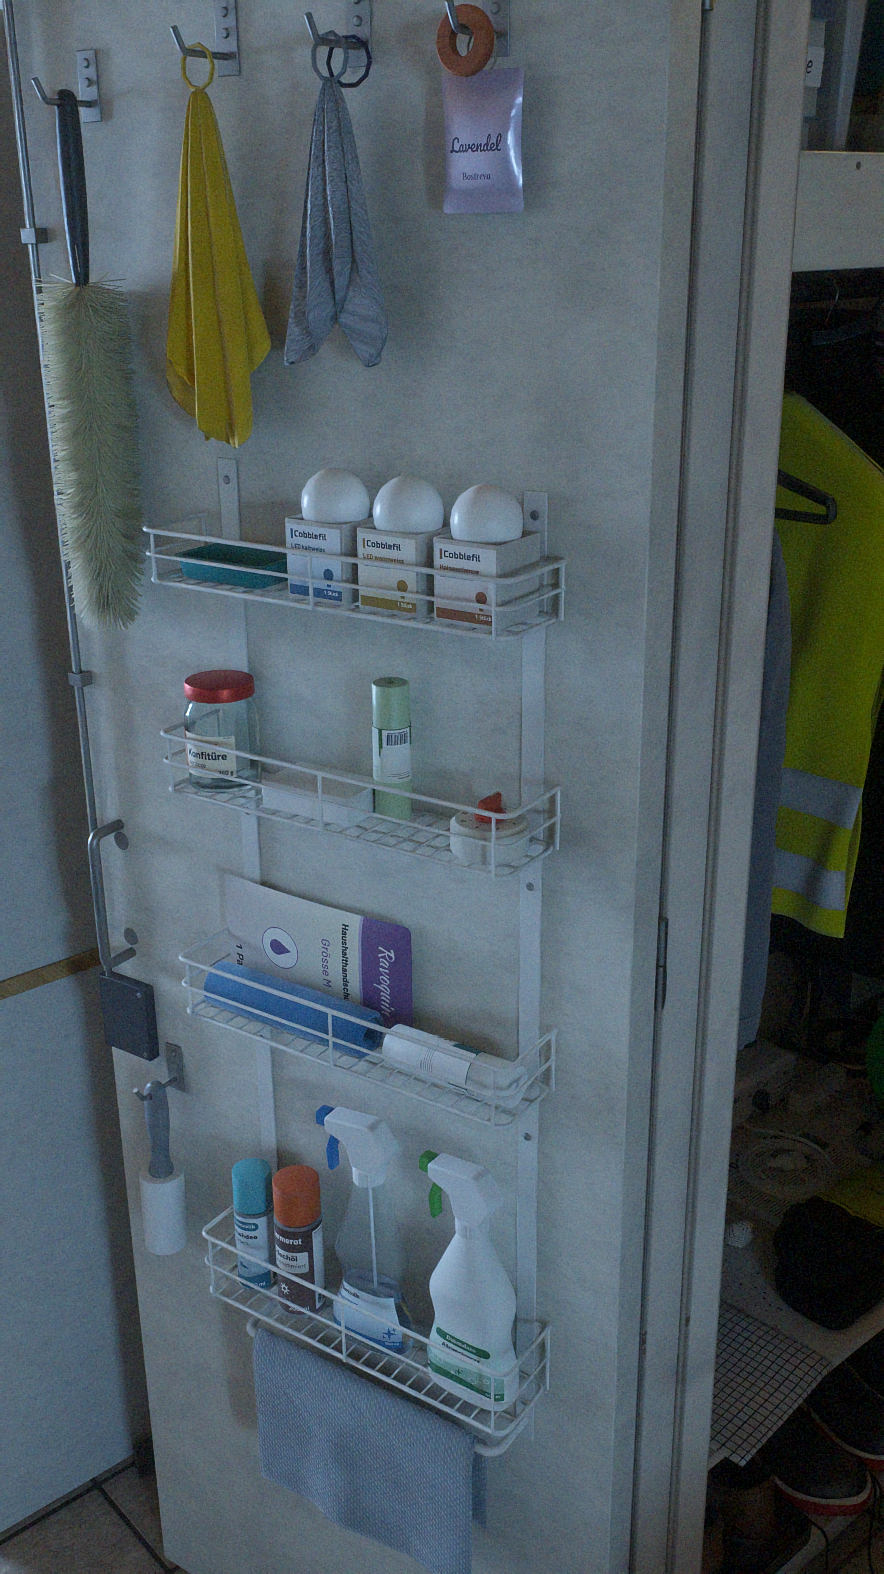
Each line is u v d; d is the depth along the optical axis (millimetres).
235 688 1411
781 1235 2016
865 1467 2104
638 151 1094
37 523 1770
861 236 1309
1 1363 2068
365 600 1263
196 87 1247
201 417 1322
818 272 2161
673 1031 1446
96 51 1347
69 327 1393
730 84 1150
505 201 1139
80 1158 2063
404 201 1217
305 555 1268
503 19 1119
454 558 1198
